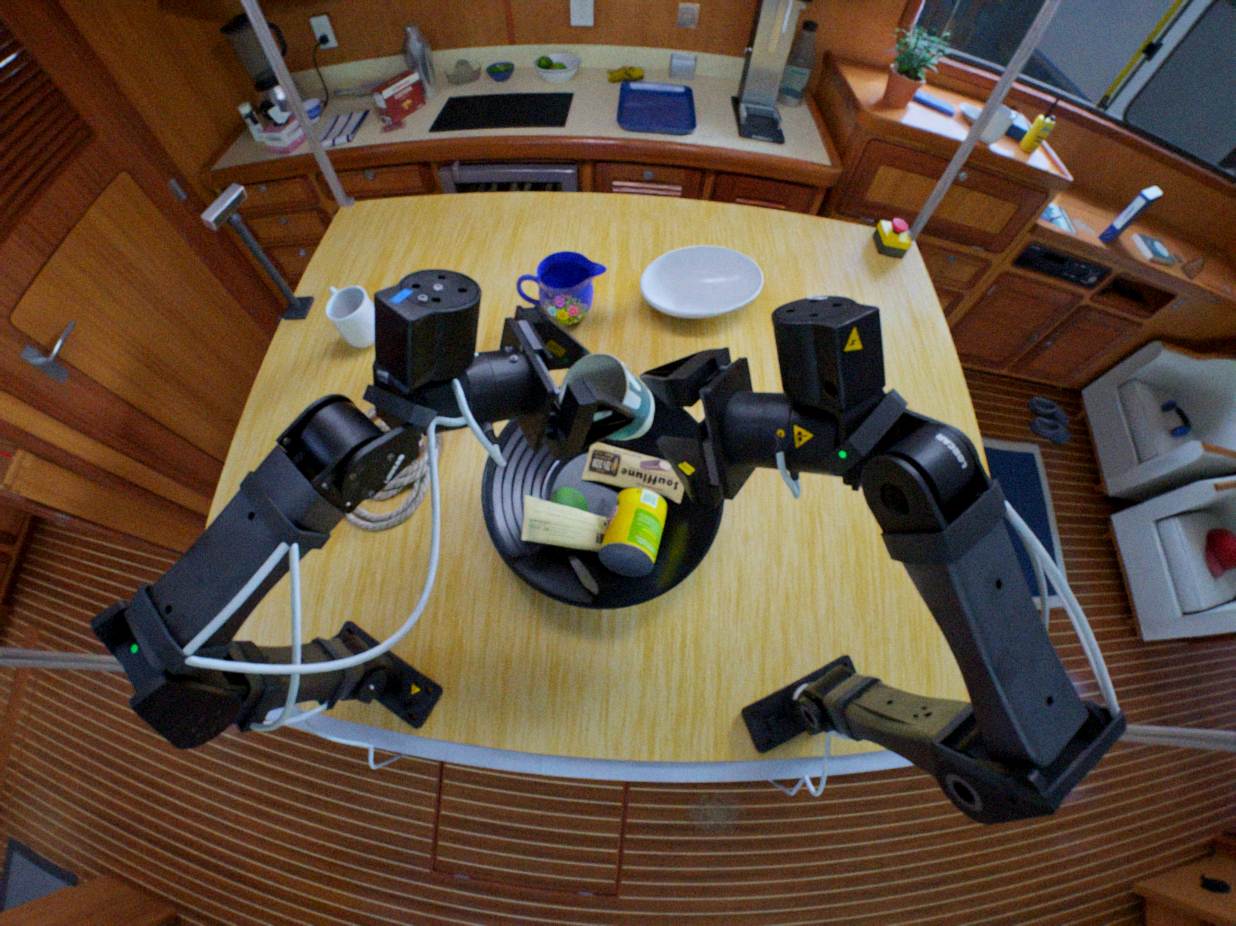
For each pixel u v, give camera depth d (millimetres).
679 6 1100
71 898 854
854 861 1204
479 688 636
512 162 1190
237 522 269
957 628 242
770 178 1157
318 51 1204
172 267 1133
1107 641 1455
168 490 1218
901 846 1213
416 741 604
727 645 666
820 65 1209
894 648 659
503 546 658
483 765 595
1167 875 1020
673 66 1244
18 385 699
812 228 1015
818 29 1100
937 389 848
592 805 1302
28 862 987
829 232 1013
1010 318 1552
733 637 671
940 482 240
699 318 893
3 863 966
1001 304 1496
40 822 1063
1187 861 1044
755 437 352
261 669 255
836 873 1191
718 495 409
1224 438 1300
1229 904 759
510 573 704
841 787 1310
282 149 1136
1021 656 224
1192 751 1227
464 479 760
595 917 1150
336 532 720
